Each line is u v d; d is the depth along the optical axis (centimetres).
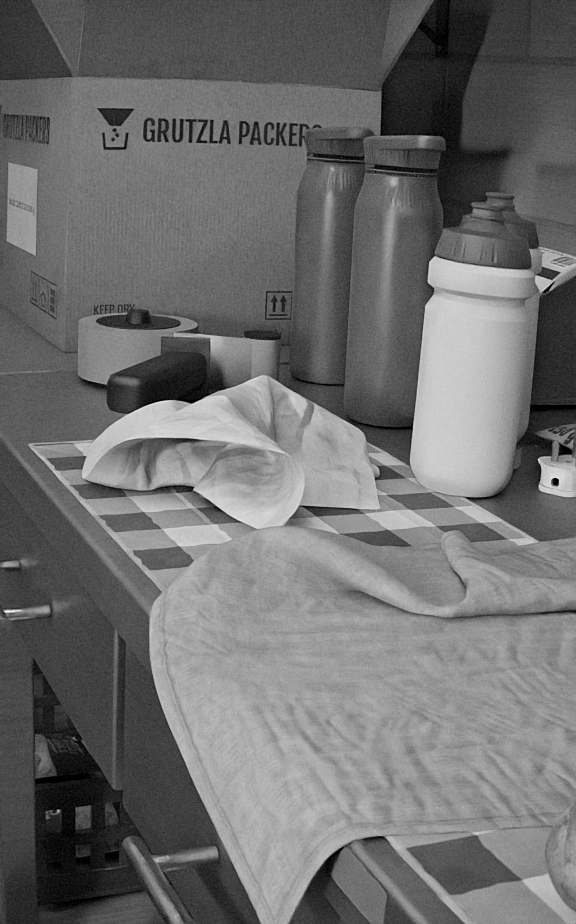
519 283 87.3
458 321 88.3
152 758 77.2
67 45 163.7
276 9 128.2
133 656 78.8
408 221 104.2
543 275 119.5
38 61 134.9
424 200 104.3
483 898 46.1
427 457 92.3
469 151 167.3
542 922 44.6
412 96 179.3
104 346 118.8
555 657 66.3
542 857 48.6
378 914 47.6
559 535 85.6
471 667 64.9
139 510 87.0
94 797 153.9
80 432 105.5
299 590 73.2
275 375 118.0
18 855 135.1
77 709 92.7
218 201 135.3
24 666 128.4
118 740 84.7
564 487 93.7
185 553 79.5
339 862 50.6
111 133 129.3
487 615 71.4
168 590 71.4
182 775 72.2
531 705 60.9
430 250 105.7
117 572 76.6
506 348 88.5
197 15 126.2
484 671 64.5
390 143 102.5
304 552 72.5
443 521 87.1
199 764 60.4
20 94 146.4
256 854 54.9
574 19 141.3
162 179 132.6
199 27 127.0
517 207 158.6
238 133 133.5
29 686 129.2
